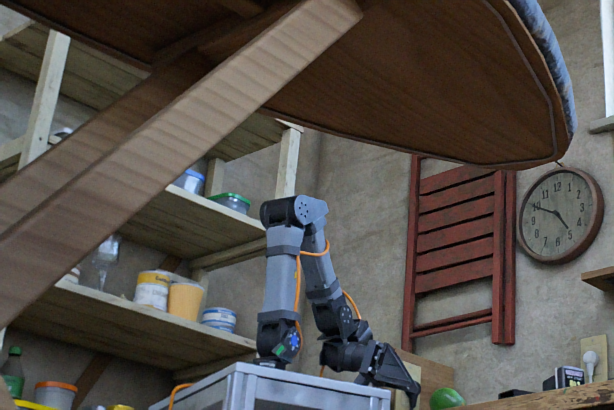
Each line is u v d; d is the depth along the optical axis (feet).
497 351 9.774
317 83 3.388
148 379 9.861
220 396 6.411
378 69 3.308
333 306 7.794
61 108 9.928
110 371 9.590
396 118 3.575
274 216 7.566
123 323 8.820
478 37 3.144
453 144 3.727
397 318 10.663
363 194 11.634
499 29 3.105
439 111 3.528
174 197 9.221
